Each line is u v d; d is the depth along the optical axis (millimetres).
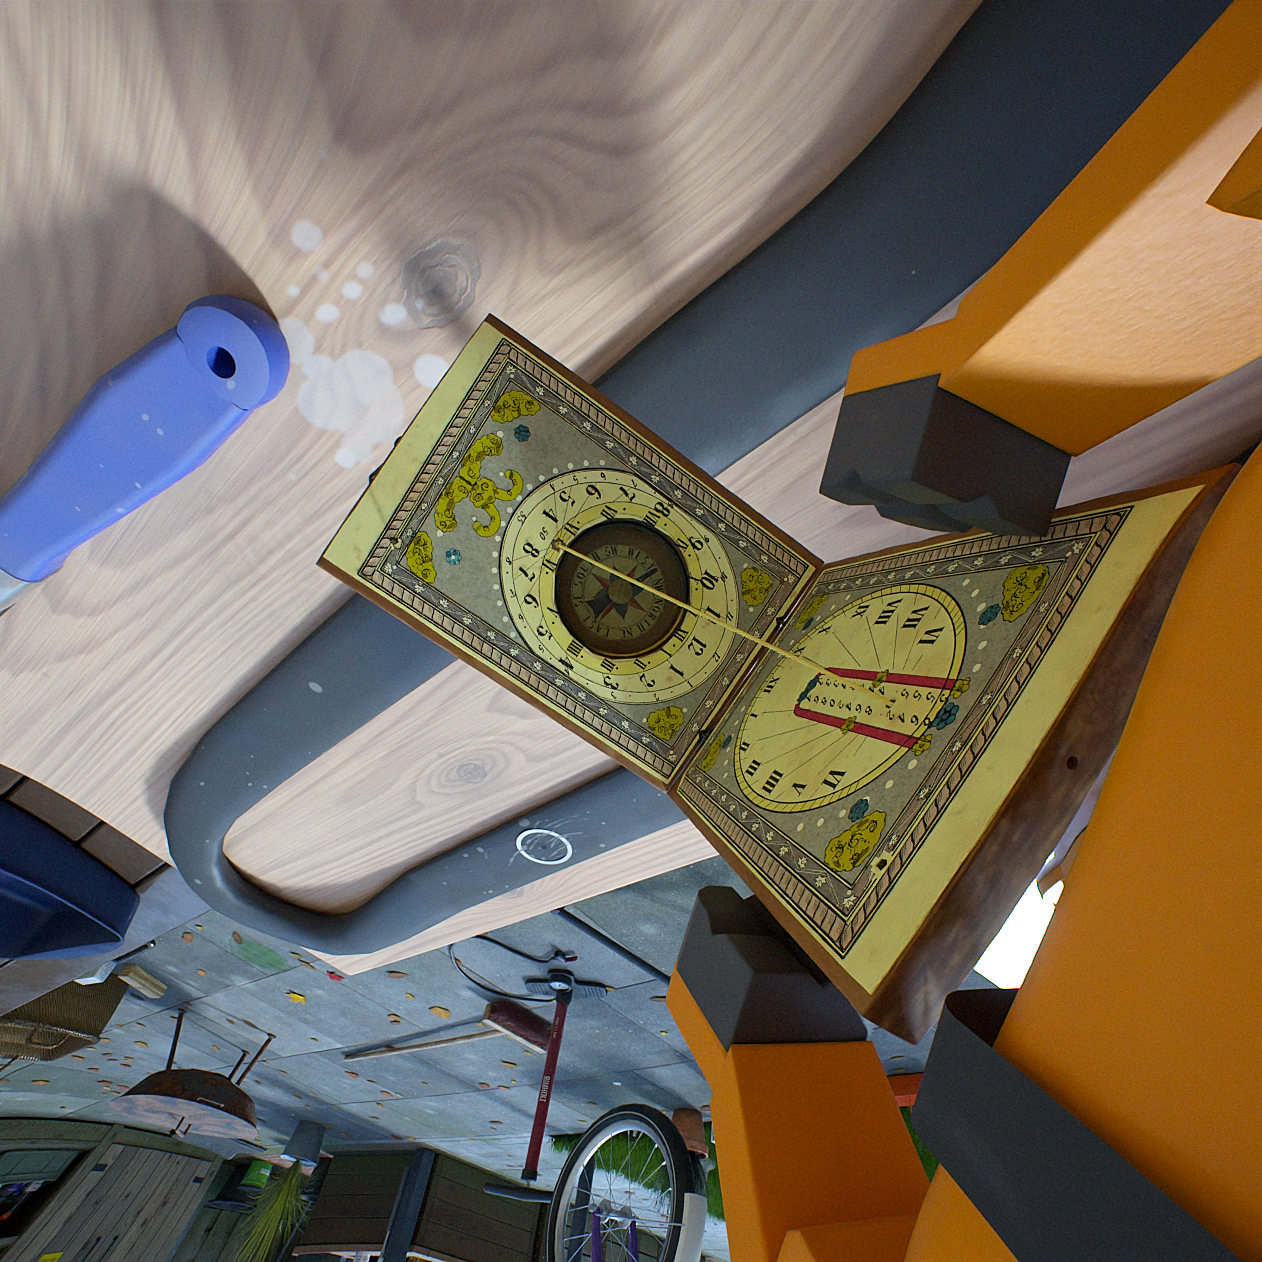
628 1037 2477
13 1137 4627
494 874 282
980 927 53
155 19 124
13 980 1260
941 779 61
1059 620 59
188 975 2746
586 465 120
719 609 125
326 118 124
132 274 146
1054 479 61
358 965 370
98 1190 4777
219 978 2701
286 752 246
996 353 50
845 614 104
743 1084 63
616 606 130
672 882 1776
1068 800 53
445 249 135
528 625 121
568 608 129
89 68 129
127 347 157
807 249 123
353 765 253
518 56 115
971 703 64
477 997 2417
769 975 66
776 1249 53
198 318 137
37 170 140
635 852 266
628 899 1858
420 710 228
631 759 126
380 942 320
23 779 803
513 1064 2835
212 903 307
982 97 106
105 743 267
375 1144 4358
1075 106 106
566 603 129
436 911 306
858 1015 71
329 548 116
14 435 177
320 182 129
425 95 119
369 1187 4391
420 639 201
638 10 110
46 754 279
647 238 130
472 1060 2873
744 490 162
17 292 154
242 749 248
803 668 106
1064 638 57
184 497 183
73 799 301
